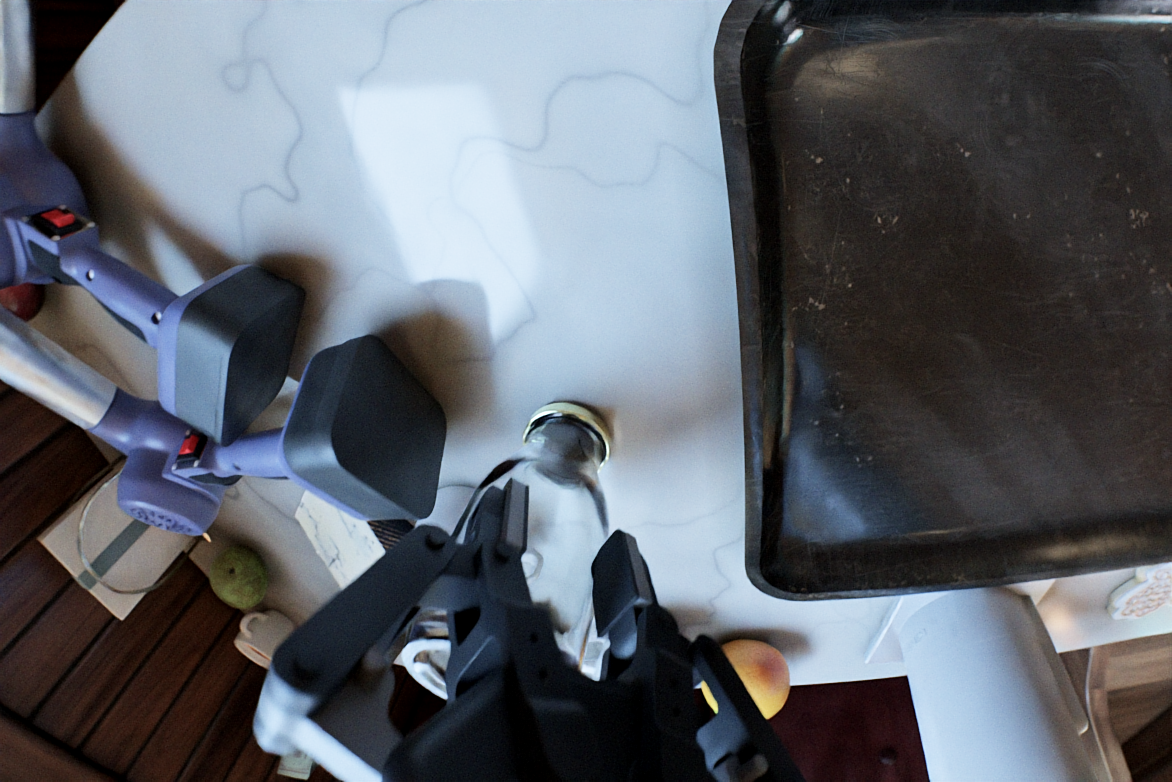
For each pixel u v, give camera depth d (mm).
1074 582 255
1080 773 158
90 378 223
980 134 138
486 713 82
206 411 204
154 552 385
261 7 155
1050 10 104
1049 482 213
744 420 199
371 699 78
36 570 334
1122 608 250
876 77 137
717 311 205
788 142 158
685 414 238
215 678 503
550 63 159
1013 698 198
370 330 244
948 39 123
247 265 216
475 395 256
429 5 151
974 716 206
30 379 190
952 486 228
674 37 147
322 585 430
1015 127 132
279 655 67
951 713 219
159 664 438
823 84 143
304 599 462
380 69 168
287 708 65
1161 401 171
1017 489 220
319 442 178
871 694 607
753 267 162
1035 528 229
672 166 174
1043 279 159
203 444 242
